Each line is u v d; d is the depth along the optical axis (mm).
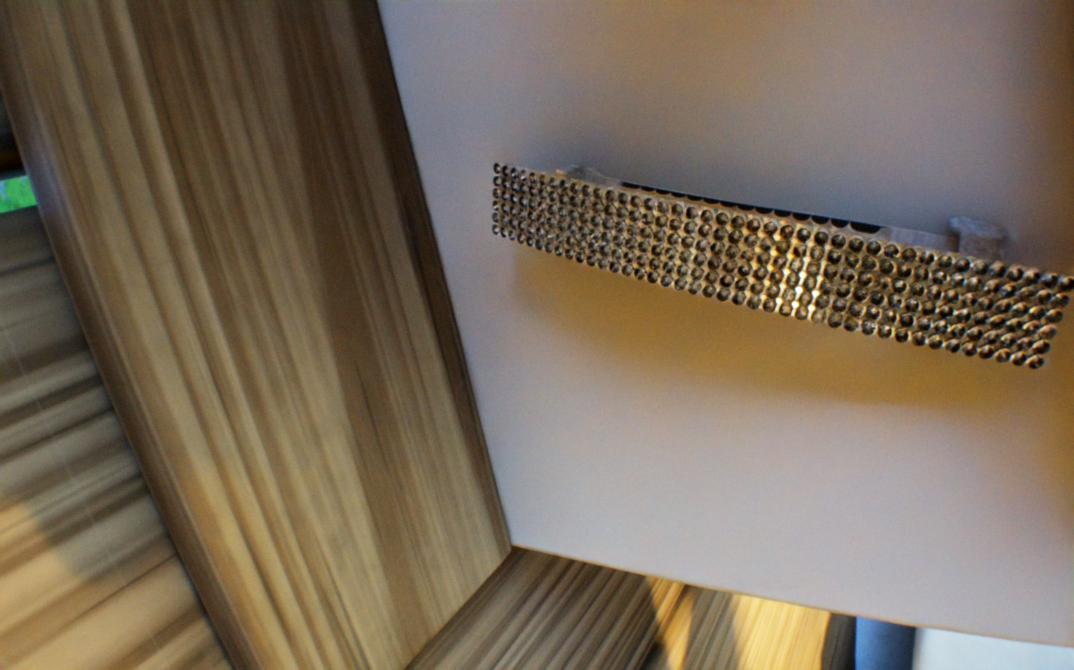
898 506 107
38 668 88
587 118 111
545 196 107
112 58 82
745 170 100
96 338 90
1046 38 73
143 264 87
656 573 142
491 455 157
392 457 128
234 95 98
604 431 135
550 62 111
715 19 94
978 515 100
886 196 91
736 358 113
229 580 99
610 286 121
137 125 86
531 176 108
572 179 104
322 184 113
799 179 97
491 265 135
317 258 113
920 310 83
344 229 118
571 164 116
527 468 152
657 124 105
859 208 93
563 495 149
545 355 136
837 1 85
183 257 92
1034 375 88
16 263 88
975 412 95
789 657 562
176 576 109
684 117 102
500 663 190
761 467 118
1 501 86
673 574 140
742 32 93
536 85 114
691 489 129
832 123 91
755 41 92
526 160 121
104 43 81
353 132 119
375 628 124
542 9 108
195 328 94
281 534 106
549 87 113
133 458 103
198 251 94
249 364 102
